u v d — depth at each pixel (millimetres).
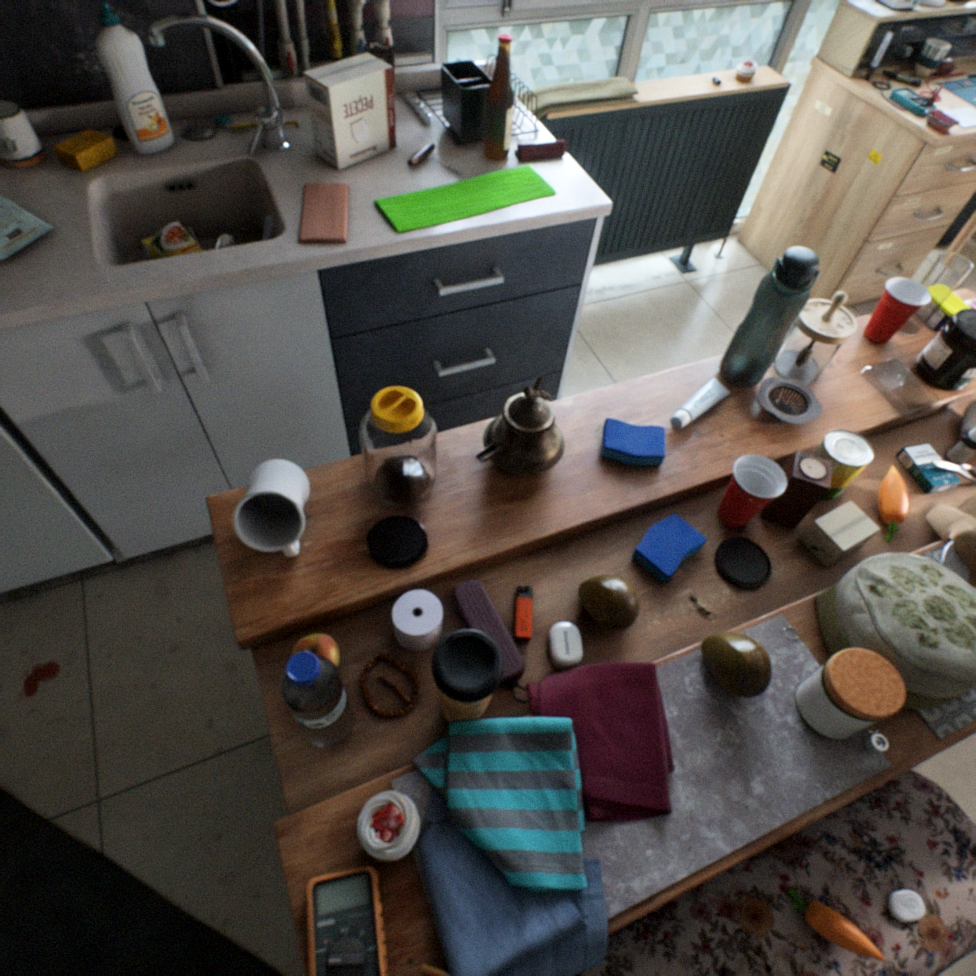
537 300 1548
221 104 1465
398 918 665
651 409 1113
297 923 657
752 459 974
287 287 1249
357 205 1308
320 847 697
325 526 932
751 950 993
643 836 722
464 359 1609
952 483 1077
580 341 2451
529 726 763
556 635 869
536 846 694
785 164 2566
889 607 794
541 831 707
